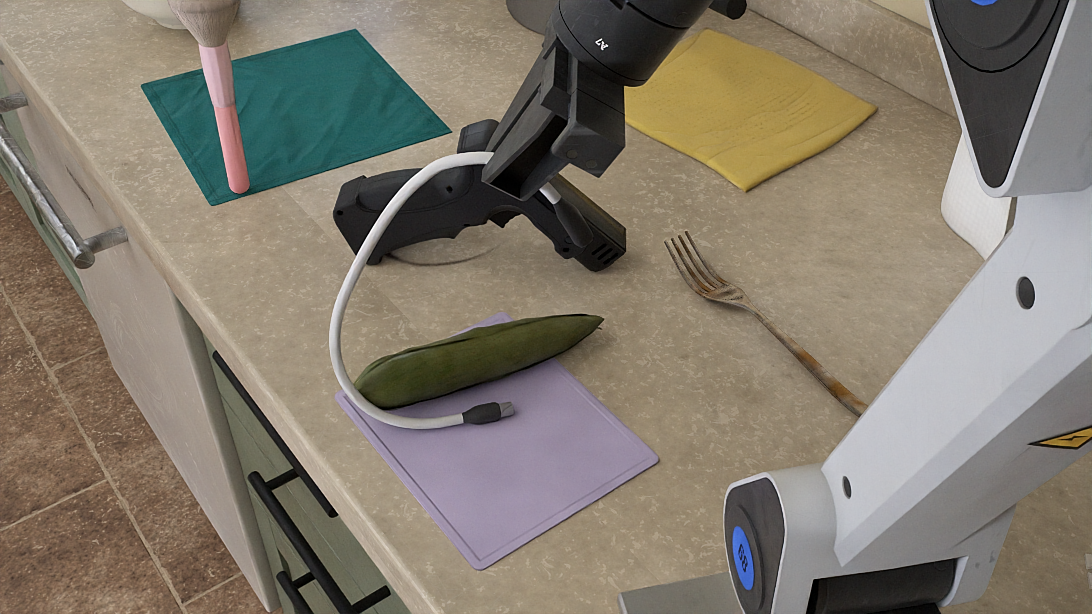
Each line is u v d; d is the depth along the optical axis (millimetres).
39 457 1827
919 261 792
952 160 888
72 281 1969
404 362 655
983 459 305
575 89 482
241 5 1089
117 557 1679
